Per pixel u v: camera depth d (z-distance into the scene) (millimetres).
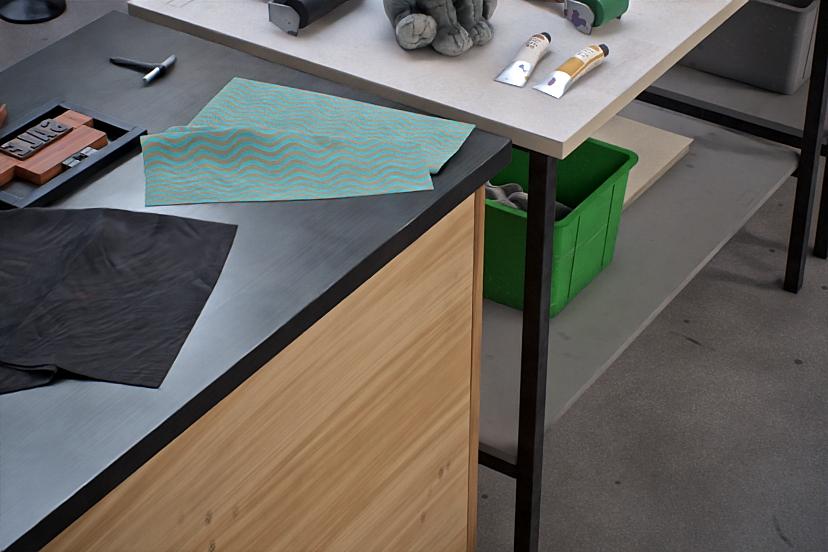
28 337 2082
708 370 3550
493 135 2487
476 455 2755
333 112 2535
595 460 3322
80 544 1957
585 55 2622
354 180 2378
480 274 2586
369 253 2243
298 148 2402
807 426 3408
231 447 2158
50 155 2402
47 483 1882
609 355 3083
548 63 2663
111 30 2743
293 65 2688
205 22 2768
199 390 2013
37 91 2583
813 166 3613
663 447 3354
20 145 2414
